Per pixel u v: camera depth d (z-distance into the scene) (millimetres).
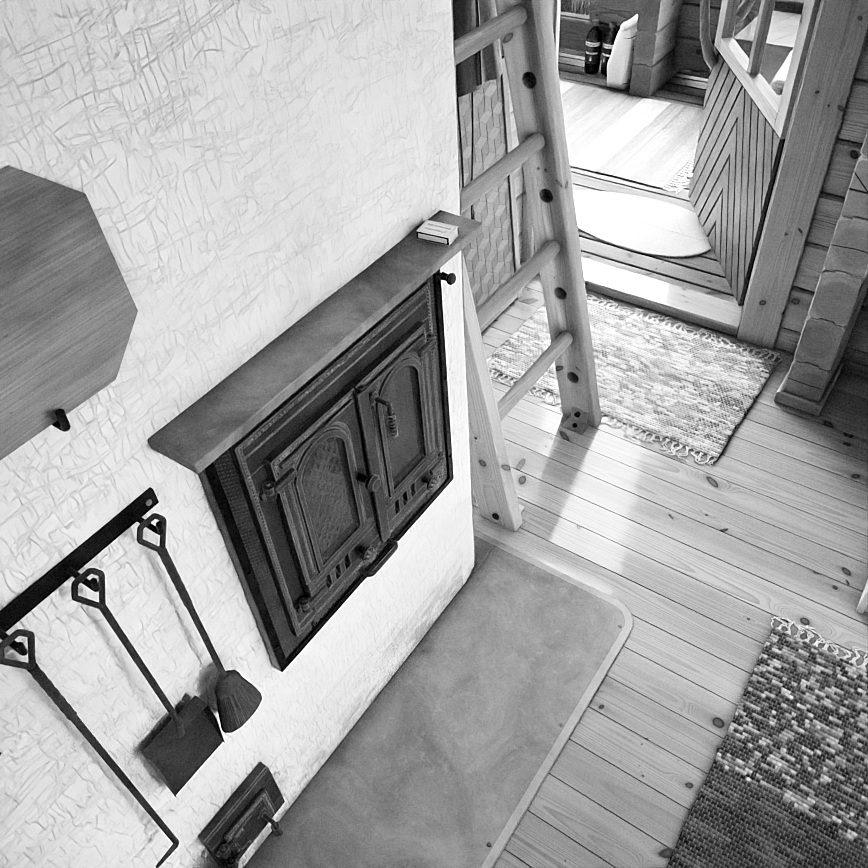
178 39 840
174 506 1100
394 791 1780
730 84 2879
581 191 3632
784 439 2481
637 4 4344
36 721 1036
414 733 1872
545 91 1943
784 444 2466
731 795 1732
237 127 947
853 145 2260
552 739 1844
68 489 938
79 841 1201
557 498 2363
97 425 939
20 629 906
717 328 2867
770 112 2529
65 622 1013
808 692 1887
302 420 1217
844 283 2247
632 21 4214
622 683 1937
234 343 1079
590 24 4558
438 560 1954
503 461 2135
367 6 1053
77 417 911
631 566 2177
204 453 988
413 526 1765
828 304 2312
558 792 1763
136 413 982
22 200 759
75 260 822
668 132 4011
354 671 1788
